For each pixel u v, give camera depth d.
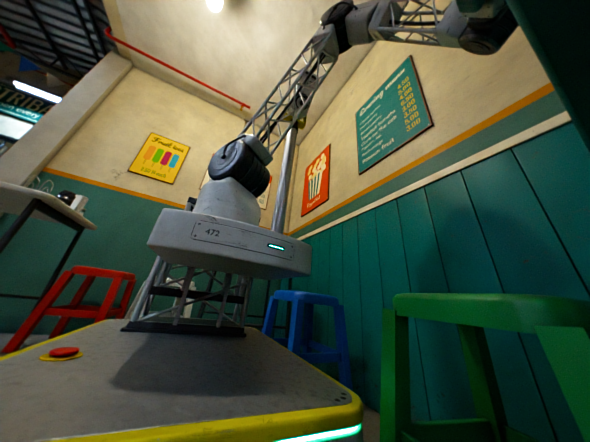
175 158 2.043
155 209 1.799
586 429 0.181
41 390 0.205
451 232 0.753
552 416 0.452
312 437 0.220
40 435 0.150
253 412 0.214
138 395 0.218
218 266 0.504
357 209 1.316
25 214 0.799
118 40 1.916
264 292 1.992
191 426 0.181
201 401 0.222
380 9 0.574
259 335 0.639
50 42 3.658
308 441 0.216
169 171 1.968
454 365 0.633
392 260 0.950
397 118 1.206
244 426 0.192
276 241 0.416
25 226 1.381
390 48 1.522
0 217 1.340
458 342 0.640
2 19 3.390
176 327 0.531
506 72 0.752
